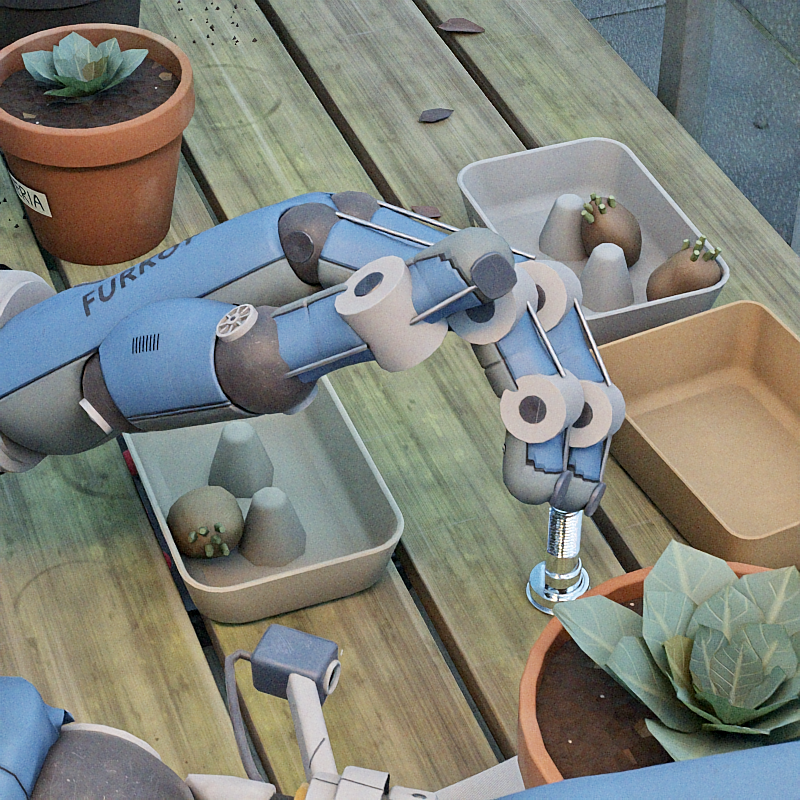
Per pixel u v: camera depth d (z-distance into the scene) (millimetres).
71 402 770
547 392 703
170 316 731
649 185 1124
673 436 1005
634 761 706
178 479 979
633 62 2827
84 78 1091
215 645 916
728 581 730
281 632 654
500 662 893
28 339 773
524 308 710
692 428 1010
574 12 1336
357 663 893
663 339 1009
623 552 958
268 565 933
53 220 1097
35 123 1073
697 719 705
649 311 1039
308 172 1191
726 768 537
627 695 731
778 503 968
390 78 1272
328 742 619
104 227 1096
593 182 1164
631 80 1270
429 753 854
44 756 528
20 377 773
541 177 1153
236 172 1190
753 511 964
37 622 912
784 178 2606
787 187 2590
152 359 730
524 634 906
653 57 2837
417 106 1247
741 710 686
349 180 1184
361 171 1191
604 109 1244
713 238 1140
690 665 707
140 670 889
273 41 1307
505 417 710
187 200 1168
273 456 992
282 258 726
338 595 915
